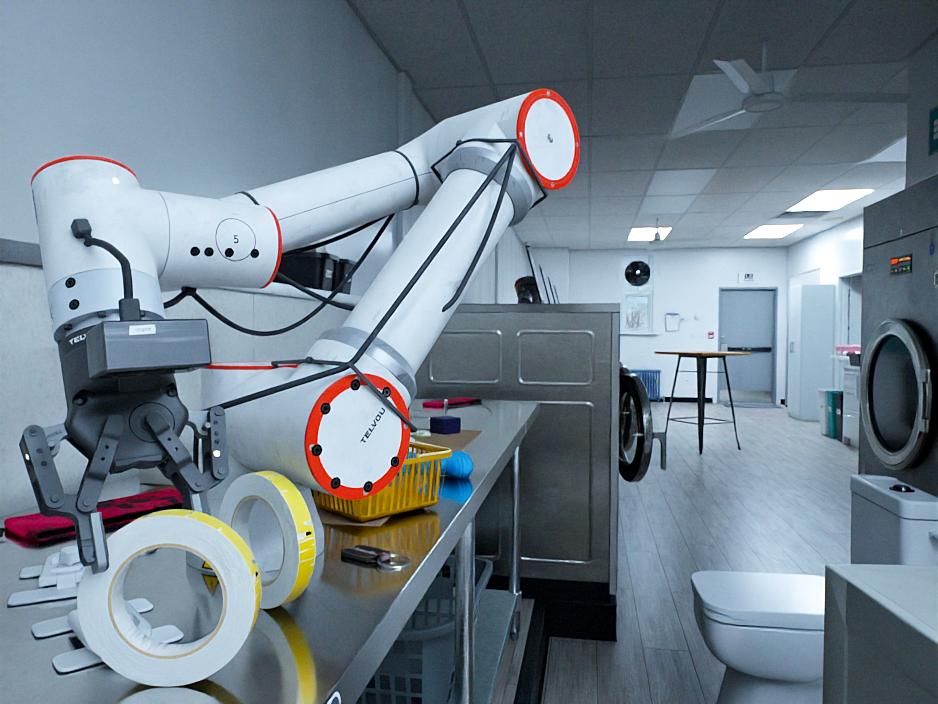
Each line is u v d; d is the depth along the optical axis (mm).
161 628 566
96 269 509
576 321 2773
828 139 5436
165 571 710
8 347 934
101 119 1606
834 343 9718
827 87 4293
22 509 959
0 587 664
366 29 3489
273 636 559
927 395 3010
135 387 488
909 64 3822
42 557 752
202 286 645
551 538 2813
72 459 1051
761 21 3392
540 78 4164
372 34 3552
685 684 2427
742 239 11192
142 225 548
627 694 2358
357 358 617
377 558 747
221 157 2129
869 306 3727
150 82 1783
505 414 2095
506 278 9472
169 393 528
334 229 814
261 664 512
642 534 4240
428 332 707
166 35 1848
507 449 1509
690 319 12362
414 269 712
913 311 3221
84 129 1552
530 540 2828
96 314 501
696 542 4082
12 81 1358
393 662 1600
